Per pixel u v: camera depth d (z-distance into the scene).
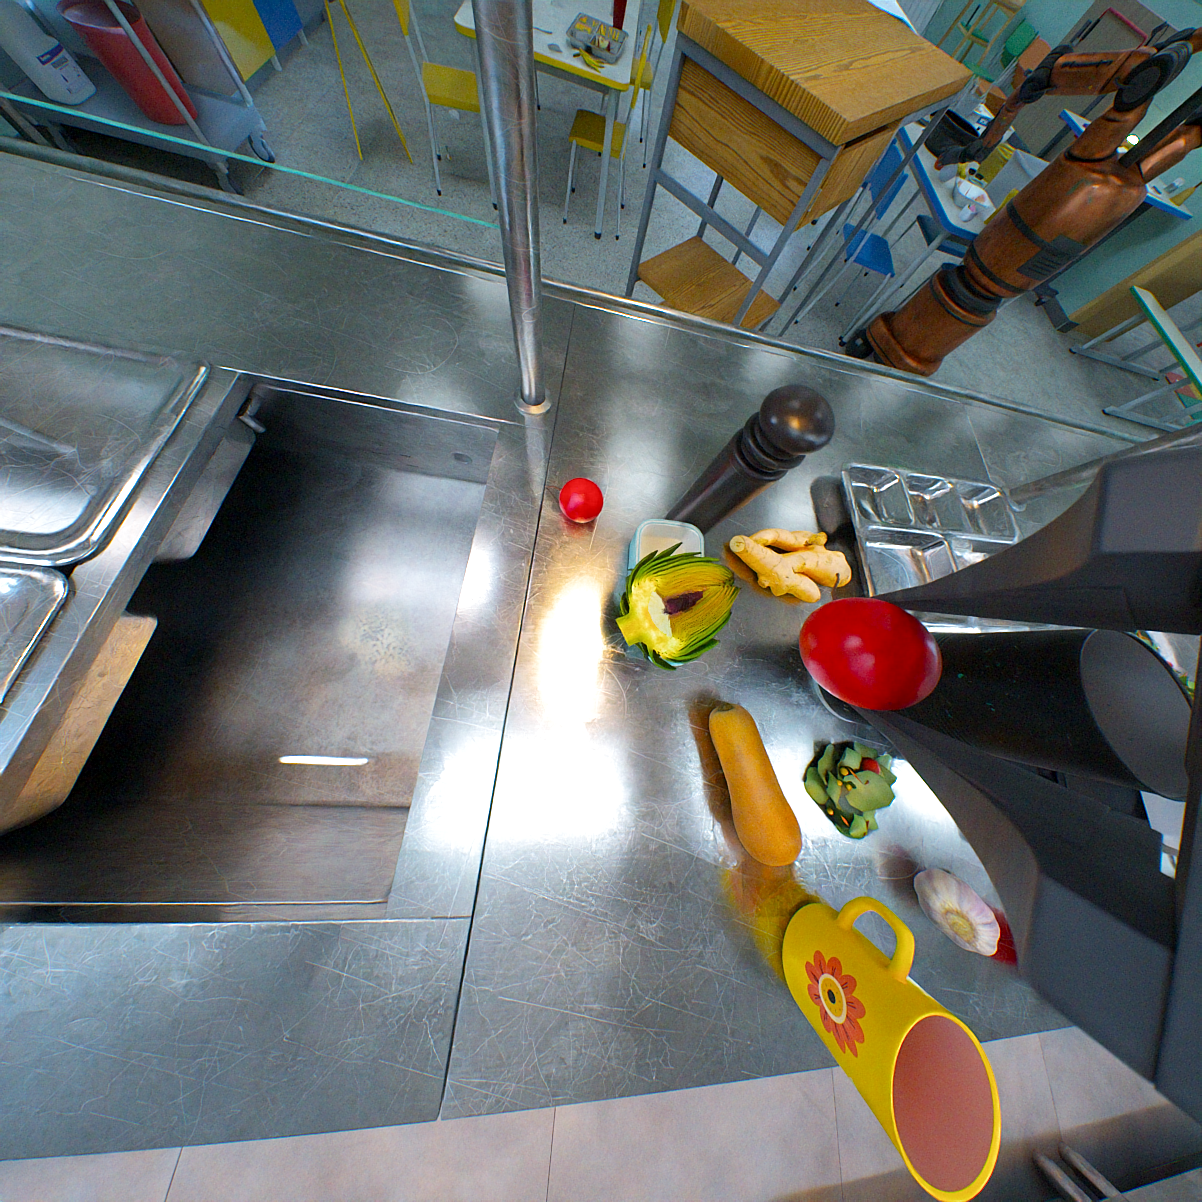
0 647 0.238
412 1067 0.212
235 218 0.406
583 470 0.386
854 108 0.641
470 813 0.263
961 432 0.554
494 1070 0.219
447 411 0.378
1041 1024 0.290
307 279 0.397
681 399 0.453
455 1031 0.222
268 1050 0.203
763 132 0.723
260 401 0.380
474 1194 0.718
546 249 1.794
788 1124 0.855
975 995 0.288
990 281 1.370
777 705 0.340
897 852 0.315
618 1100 0.811
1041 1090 0.985
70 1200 0.616
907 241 2.699
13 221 0.348
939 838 0.328
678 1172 0.789
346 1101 0.202
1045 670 0.189
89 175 0.385
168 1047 0.195
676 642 0.250
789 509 0.427
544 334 0.442
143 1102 0.187
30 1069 0.183
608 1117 0.798
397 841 0.324
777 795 0.265
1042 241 1.215
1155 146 1.071
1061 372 2.499
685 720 0.318
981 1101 0.190
